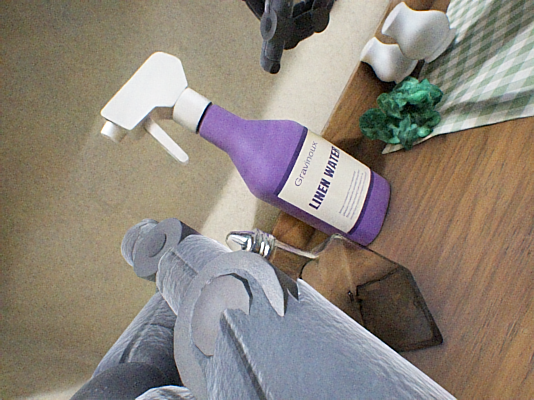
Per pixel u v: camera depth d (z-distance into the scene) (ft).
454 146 0.633
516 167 0.472
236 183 1.121
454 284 0.473
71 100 0.933
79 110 0.942
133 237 0.223
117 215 1.015
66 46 0.910
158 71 0.609
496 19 0.712
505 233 0.436
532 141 0.468
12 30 0.867
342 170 0.701
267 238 0.445
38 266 0.966
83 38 0.920
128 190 1.015
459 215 0.531
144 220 0.256
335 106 1.113
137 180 1.019
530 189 0.434
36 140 0.919
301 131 0.679
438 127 0.707
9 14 0.861
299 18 0.530
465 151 0.595
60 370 0.946
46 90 0.910
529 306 0.363
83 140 0.956
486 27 0.734
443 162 0.641
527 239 0.404
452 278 0.482
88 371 0.995
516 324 0.367
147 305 0.201
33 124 0.912
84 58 0.928
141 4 0.954
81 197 0.976
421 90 0.623
